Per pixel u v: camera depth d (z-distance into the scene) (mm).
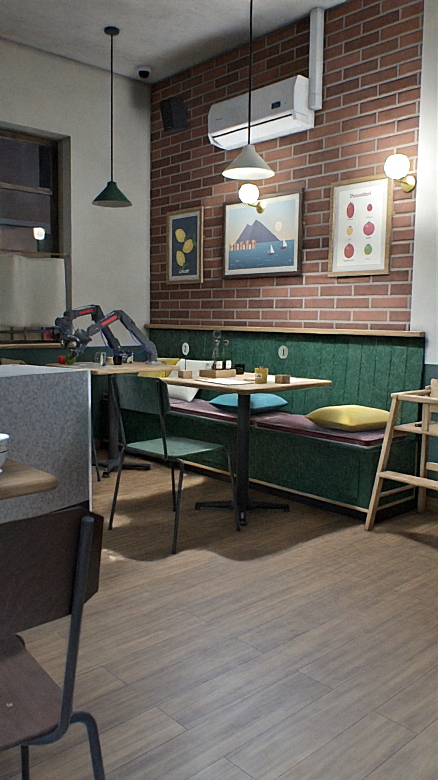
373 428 3555
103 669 1969
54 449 2898
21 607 881
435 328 3547
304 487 3708
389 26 3612
